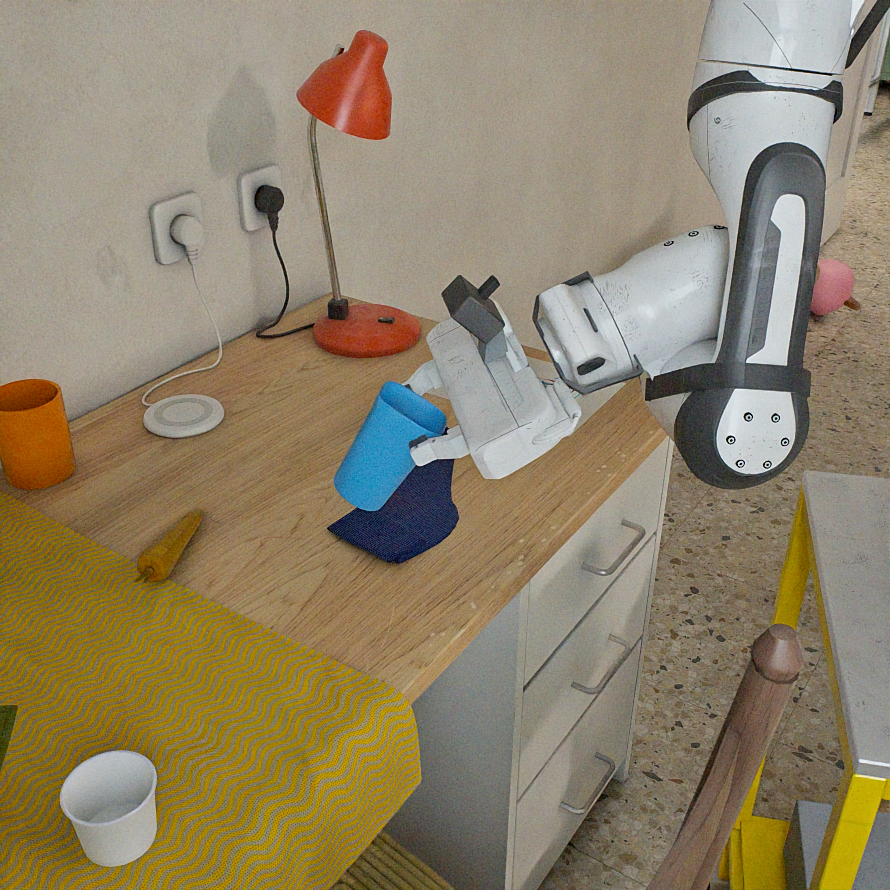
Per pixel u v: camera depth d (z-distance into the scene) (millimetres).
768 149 733
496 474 787
